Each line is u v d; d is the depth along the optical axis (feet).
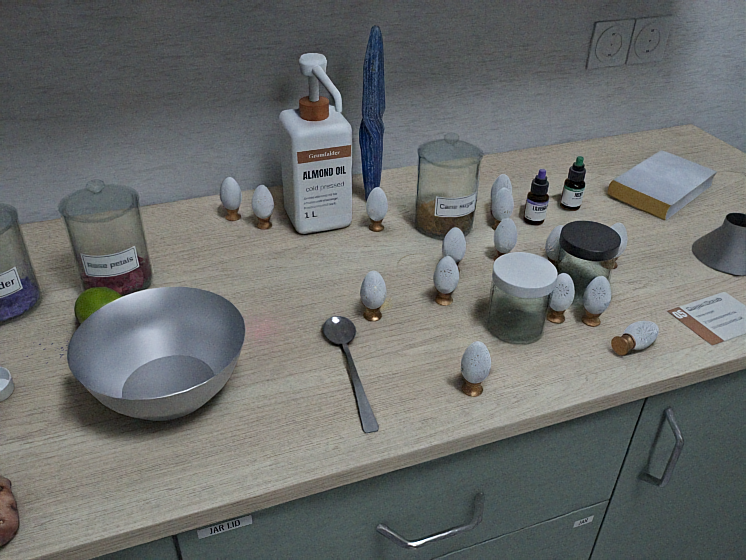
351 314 2.867
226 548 2.287
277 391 2.492
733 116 4.789
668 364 2.656
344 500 2.370
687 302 2.985
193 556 2.249
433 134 4.003
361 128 3.404
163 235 3.337
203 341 2.603
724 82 4.582
